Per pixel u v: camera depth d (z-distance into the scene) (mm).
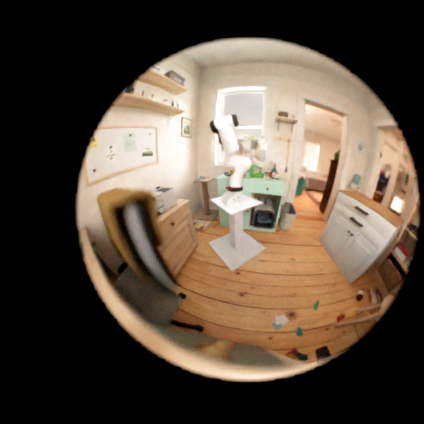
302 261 1039
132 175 603
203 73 829
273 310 603
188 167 1457
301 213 2049
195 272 869
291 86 873
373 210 546
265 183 1194
